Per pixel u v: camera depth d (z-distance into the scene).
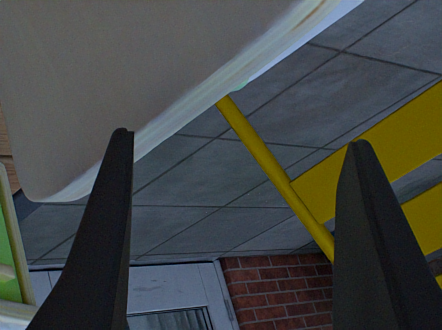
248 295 3.942
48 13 0.161
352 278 0.121
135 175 2.620
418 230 0.803
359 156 0.123
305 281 4.275
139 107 0.141
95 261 0.104
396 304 0.104
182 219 3.198
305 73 2.272
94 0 0.151
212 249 3.756
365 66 2.344
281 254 4.241
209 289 3.836
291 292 4.162
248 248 3.927
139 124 0.141
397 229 0.112
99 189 0.112
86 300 0.099
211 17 0.129
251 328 3.857
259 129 2.555
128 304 3.479
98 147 0.148
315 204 0.867
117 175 0.114
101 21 0.149
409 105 0.753
